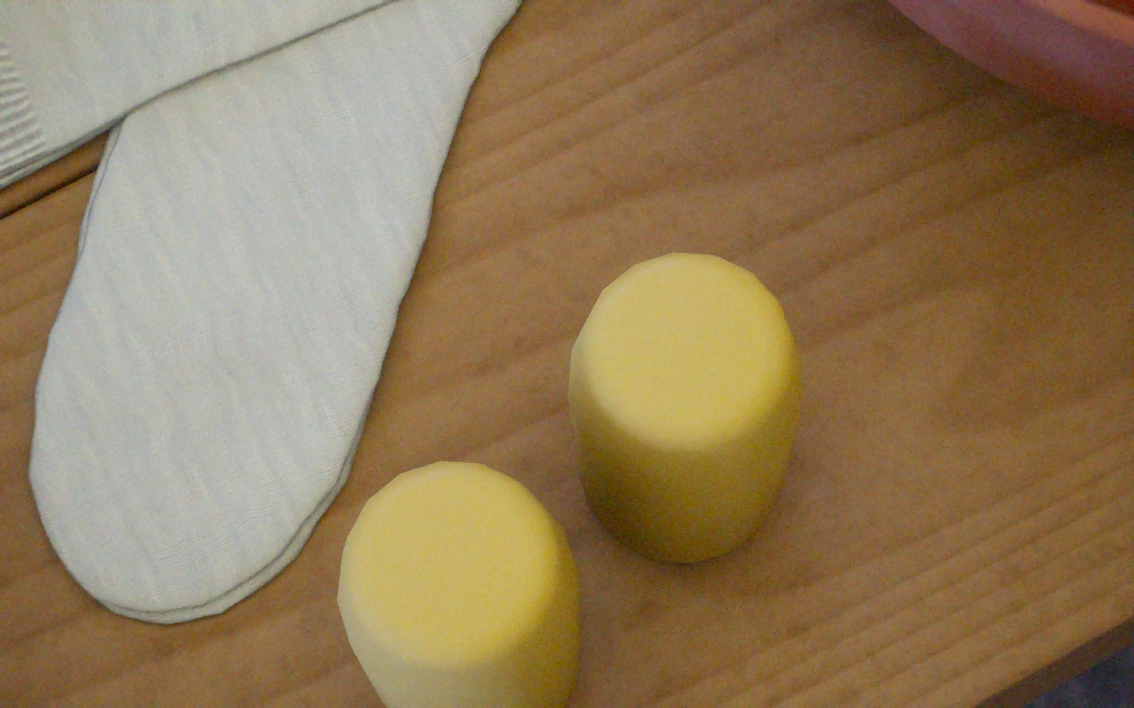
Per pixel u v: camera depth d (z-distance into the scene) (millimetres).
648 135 511
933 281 501
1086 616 481
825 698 477
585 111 513
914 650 480
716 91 514
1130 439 491
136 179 505
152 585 482
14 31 515
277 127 508
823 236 504
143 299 498
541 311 501
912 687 478
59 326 498
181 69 508
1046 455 490
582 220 506
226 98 510
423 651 403
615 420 416
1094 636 481
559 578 410
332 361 494
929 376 495
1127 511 487
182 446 489
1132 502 487
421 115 509
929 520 487
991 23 433
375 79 511
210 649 482
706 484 425
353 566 408
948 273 502
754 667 479
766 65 515
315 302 498
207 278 499
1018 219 505
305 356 494
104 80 510
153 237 502
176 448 489
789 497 489
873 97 513
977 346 497
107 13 515
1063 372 495
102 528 485
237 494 486
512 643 404
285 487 487
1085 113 462
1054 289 500
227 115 509
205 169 506
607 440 423
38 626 484
